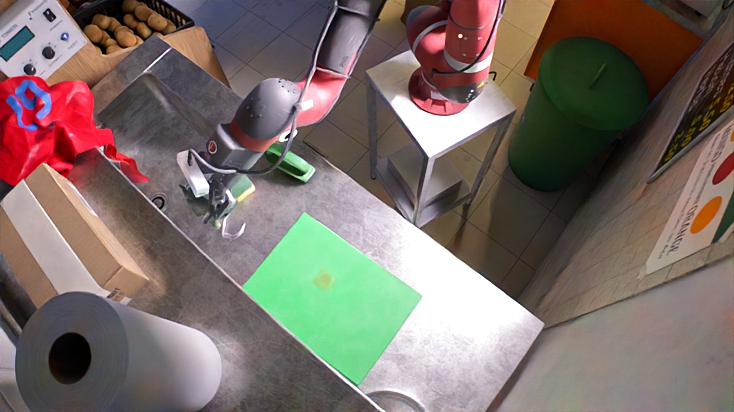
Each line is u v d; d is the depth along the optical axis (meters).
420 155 2.008
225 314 0.571
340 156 2.298
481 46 0.885
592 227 1.459
